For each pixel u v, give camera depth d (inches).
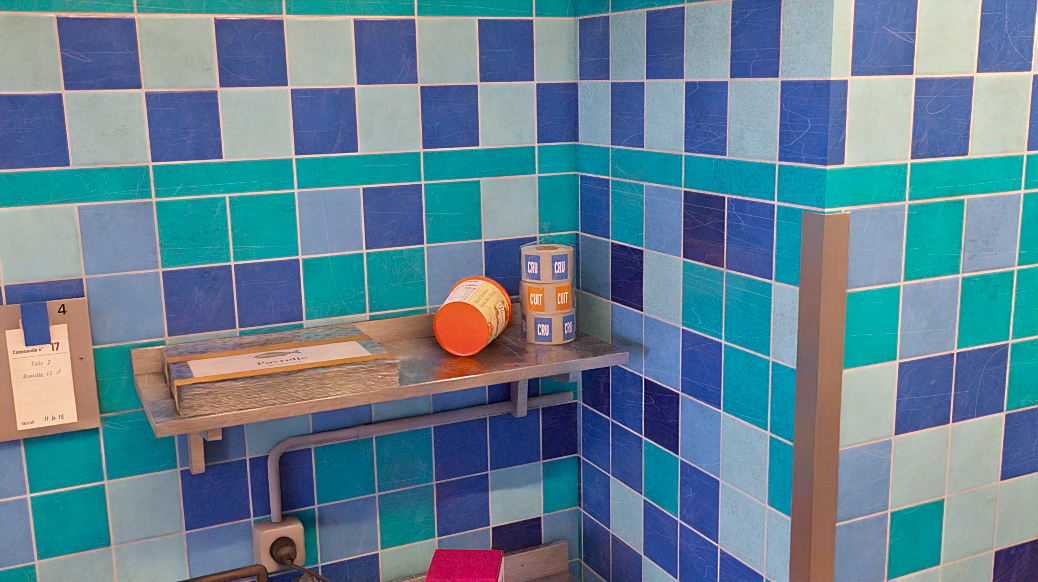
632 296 68.46
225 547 67.31
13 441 60.58
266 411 55.85
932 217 54.44
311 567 70.20
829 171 50.84
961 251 55.83
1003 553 61.86
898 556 57.91
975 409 58.55
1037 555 63.31
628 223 67.93
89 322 61.23
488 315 64.46
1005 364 58.99
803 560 55.38
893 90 51.71
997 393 59.13
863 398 54.59
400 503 72.29
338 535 70.65
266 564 67.00
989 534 61.00
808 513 54.59
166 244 62.35
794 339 54.24
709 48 58.14
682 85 60.84
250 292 65.08
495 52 69.44
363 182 67.02
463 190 70.19
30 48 57.39
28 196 58.64
